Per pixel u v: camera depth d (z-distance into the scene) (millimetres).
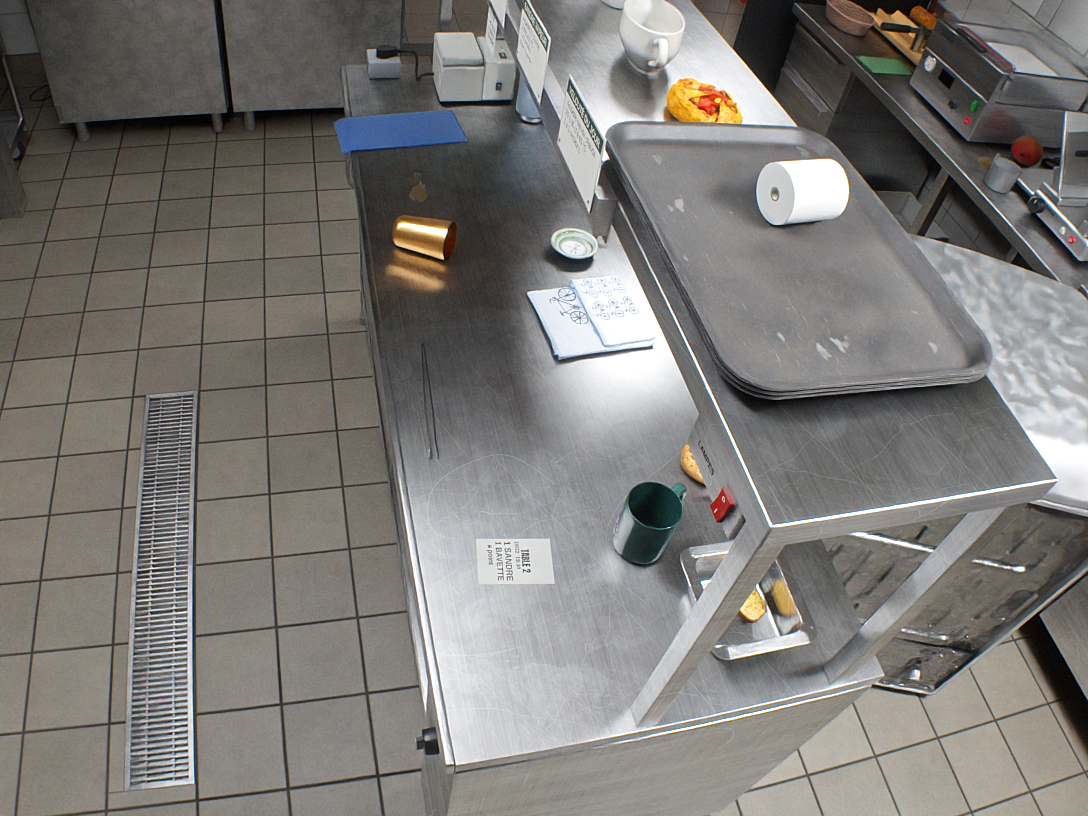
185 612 2014
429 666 1081
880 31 2860
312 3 2984
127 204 3017
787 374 773
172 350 2568
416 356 1437
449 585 1162
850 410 774
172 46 2977
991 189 2214
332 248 2976
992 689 2138
